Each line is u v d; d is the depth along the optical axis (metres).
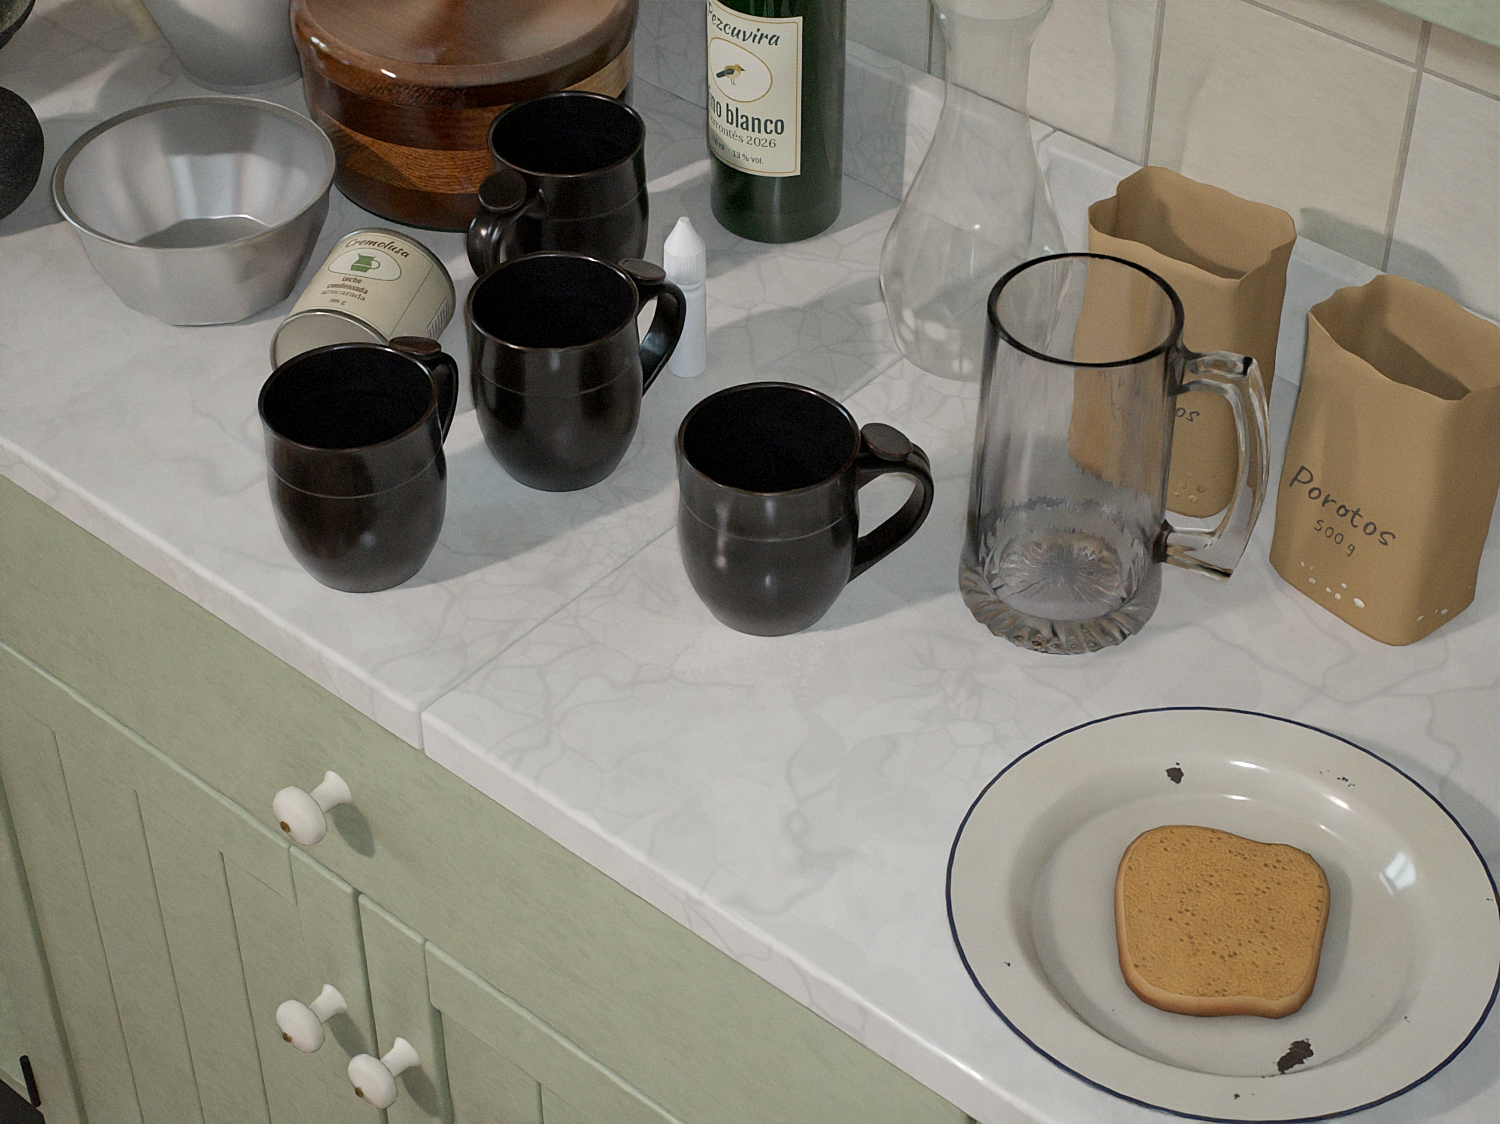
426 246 1.590
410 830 1.393
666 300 1.442
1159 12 1.466
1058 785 1.243
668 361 1.494
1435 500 1.274
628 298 1.395
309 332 1.432
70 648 1.559
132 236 1.582
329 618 1.353
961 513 1.412
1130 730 1.267
